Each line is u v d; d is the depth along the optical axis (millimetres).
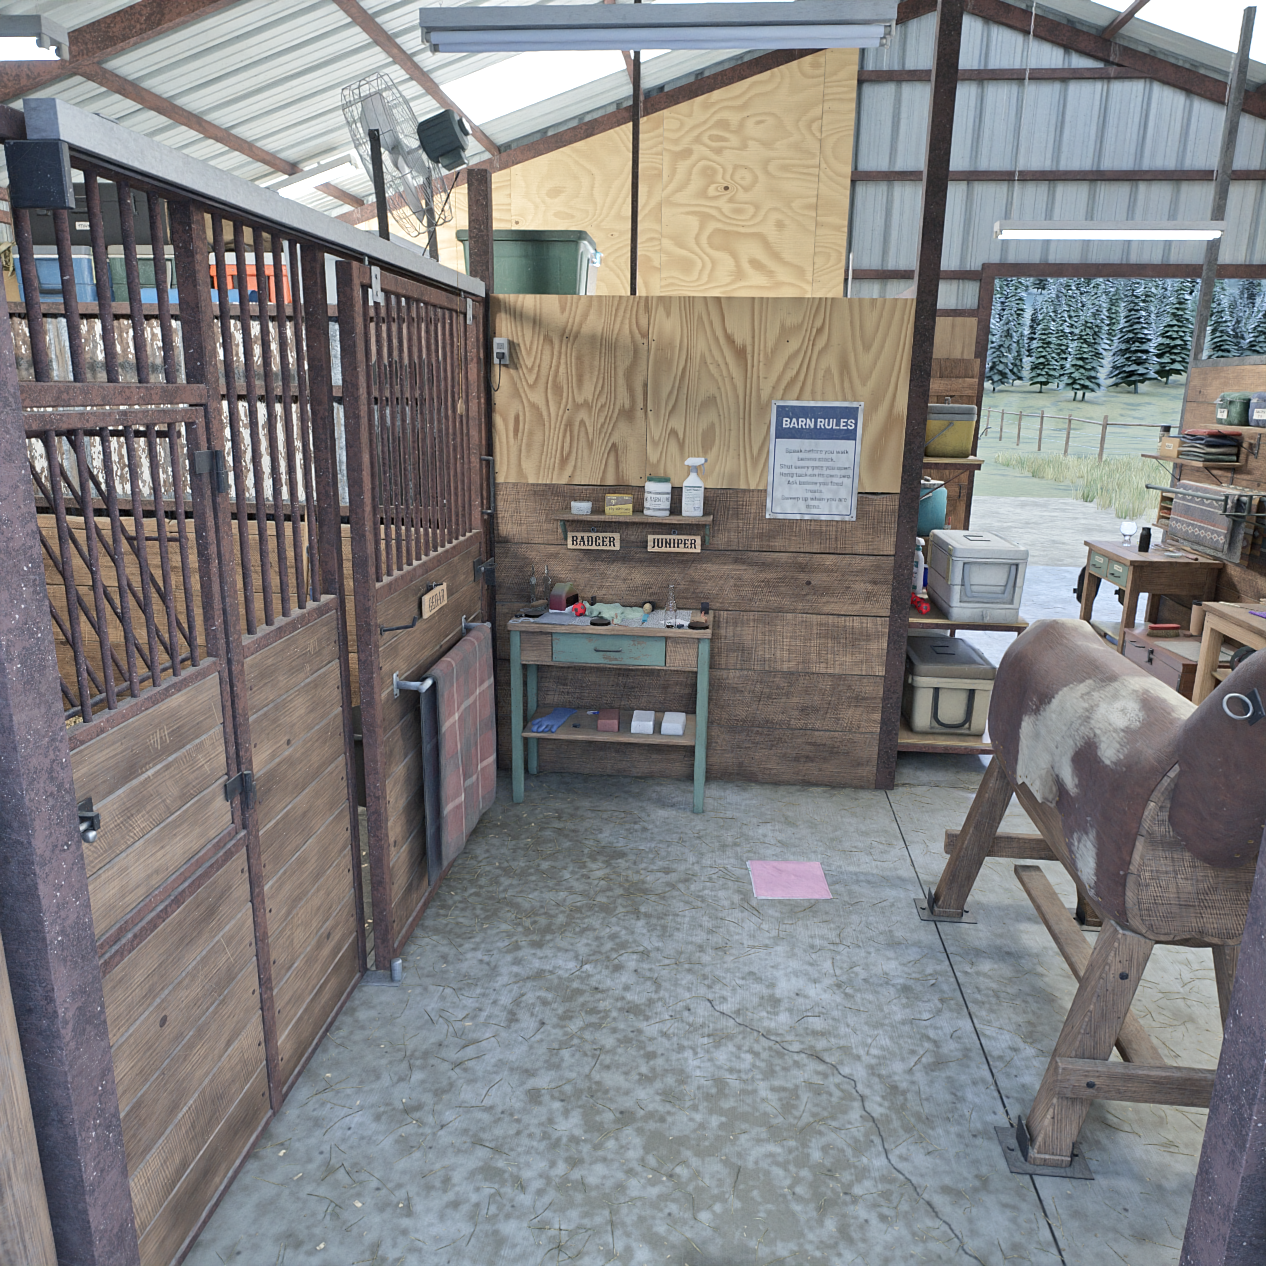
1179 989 3066
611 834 4060
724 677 4510
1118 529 13685
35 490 4678
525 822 4157
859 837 4073
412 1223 2161
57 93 4729
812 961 3181
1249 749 1901
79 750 1664
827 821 4219
